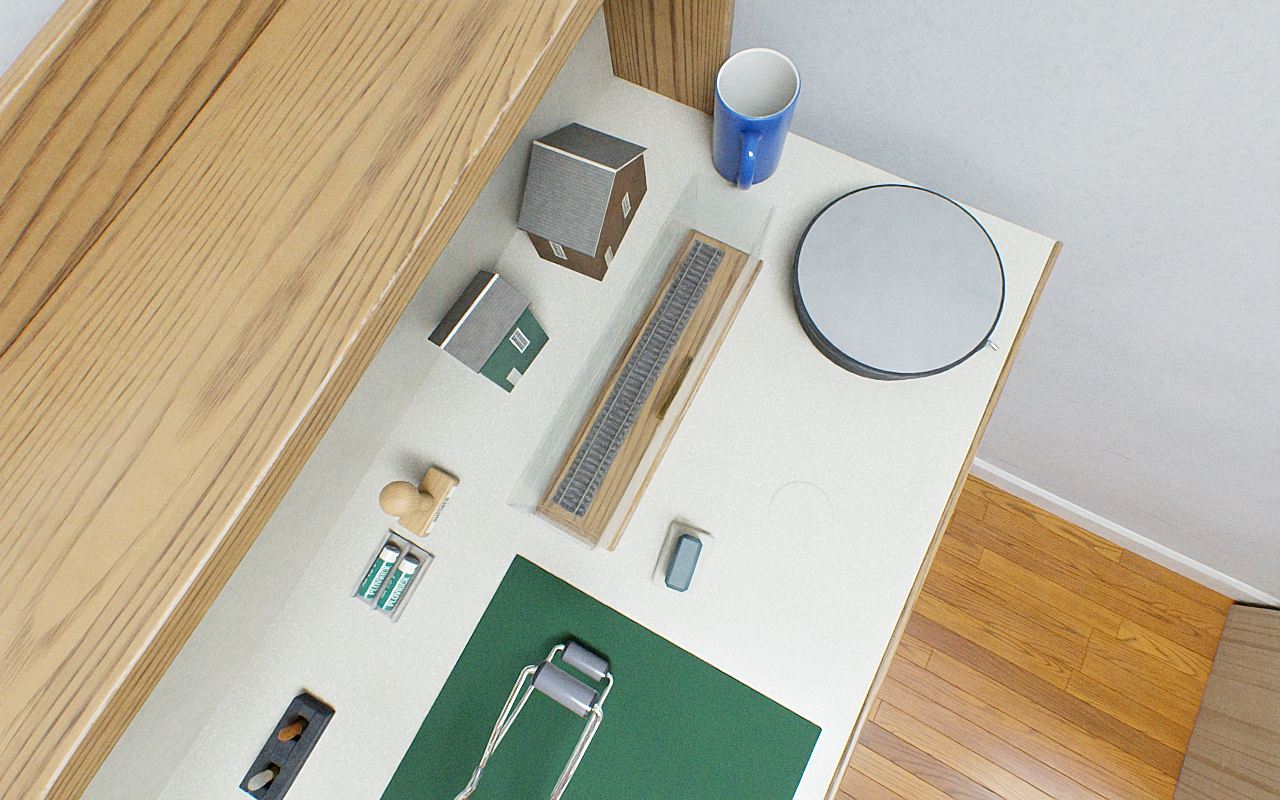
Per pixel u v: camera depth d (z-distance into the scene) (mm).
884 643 450
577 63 510
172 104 244
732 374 506
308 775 450
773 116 453
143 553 212
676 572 432
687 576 431
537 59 254
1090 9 389
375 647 469
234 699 466
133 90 230
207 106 255
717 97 461
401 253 234
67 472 220
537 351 514
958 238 477
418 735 449
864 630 452
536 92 263
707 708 443
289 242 238
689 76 531
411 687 460
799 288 475
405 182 242
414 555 481
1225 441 751
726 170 532
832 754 434
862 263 476
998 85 463
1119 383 744
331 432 433
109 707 203
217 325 231
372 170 244
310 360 226
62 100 213
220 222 242
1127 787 1161
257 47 261
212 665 434
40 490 219
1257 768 1039
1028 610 1242
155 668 214
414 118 249
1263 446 724
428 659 465
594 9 276
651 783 433
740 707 442
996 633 1235
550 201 466
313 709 448
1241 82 386
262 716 462
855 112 556
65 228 231
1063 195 527
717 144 512
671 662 452
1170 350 645
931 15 440
